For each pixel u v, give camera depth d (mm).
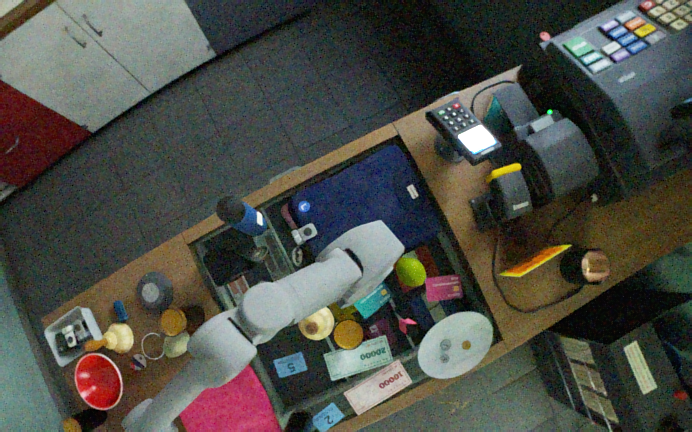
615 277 789
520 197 671
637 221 784
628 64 637
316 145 1809
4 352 1703
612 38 658
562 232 809
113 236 1922
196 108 1885
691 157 673
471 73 1725
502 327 823
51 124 1598
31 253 1990
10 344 1766
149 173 1906
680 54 617
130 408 923
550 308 809
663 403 941
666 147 598
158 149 1904
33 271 1986
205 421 877
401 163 841
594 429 1611
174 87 1904
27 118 1466
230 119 1862
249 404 867
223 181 1857
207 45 1671
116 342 875
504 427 1672
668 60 620
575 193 806
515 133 736
